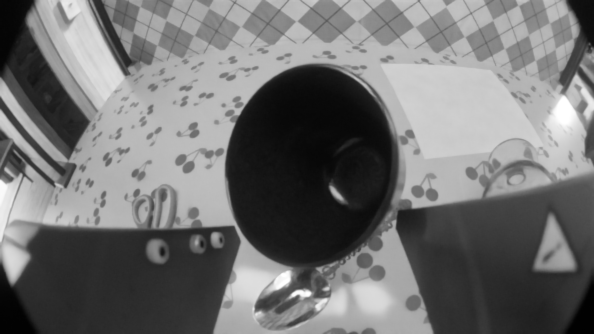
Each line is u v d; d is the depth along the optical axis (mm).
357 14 387
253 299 206
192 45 477
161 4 377
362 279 208
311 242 107
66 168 332
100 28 376
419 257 72
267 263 227
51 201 303
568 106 309
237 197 110
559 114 296
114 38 427
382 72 380
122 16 385
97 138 383
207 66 455
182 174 300
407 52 418
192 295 60
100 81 714
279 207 126
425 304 64
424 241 68
